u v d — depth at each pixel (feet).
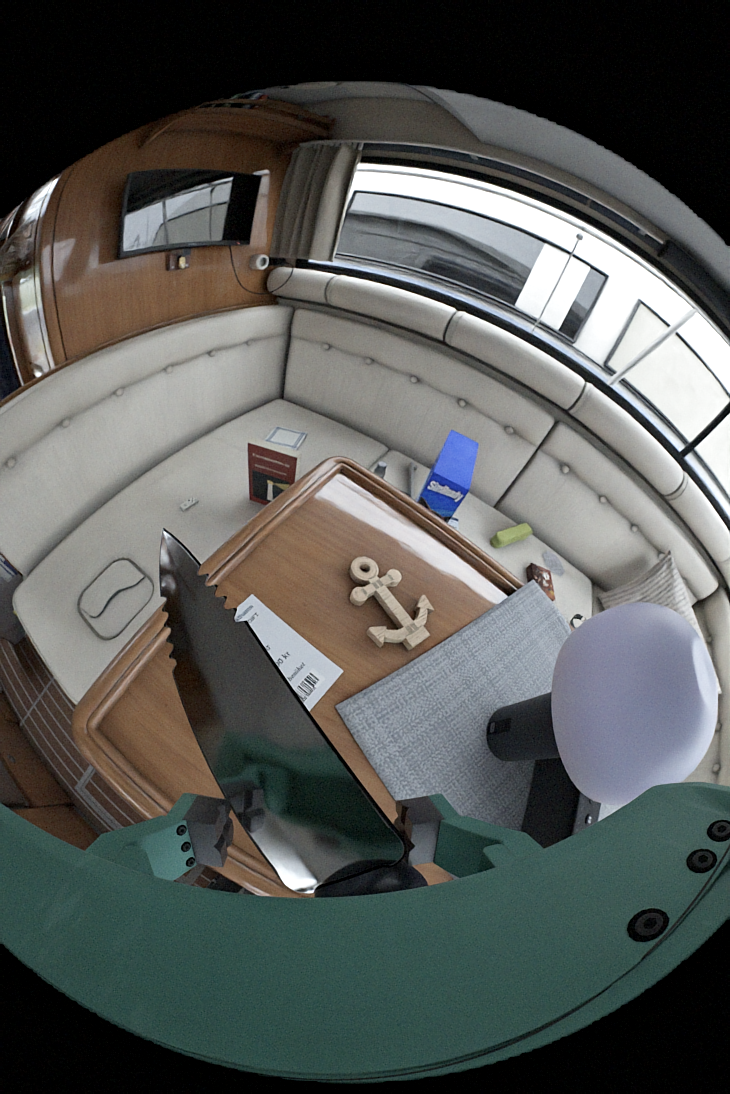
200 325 1.989
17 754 1.886
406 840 0.224
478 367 2.516
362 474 1.717
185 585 0.316
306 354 3.100
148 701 0.907
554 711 0.623
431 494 1.763
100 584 1.897
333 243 1.707
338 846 0.216
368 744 1.010
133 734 0.829
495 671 1.272
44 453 1.439
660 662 0.421
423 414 3.032
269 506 1.428
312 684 1.091
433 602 1.400
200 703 0.277
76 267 0.738
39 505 1.599
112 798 2.495
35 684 2.824
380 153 0.751
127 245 0.846
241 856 0.686
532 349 1.950
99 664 1.587
